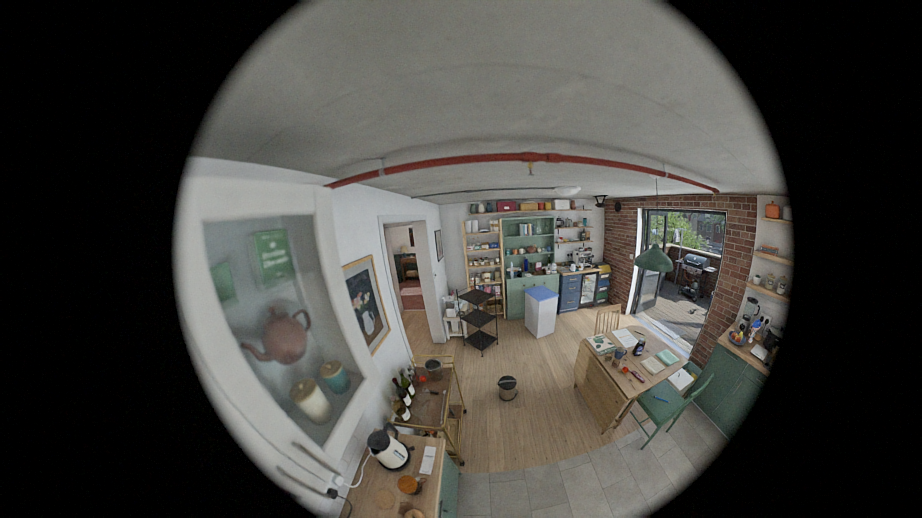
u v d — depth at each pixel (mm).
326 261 383
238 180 120
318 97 186
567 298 3218
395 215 1440
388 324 1135
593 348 1383
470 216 3369
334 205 711
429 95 298
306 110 202
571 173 1144
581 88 266
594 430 1043
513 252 3349
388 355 1071
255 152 213
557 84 267
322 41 80
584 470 685
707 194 1076
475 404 1613
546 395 1625
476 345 2527
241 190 131
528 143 631
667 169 703
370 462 425
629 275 2758
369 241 1042
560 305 3287
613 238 3196
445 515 318
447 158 617
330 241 402
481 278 3540
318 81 149
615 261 3181
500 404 1593
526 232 3248
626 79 195
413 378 1101
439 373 1207
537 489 626
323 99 199
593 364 1279
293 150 316
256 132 158
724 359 551
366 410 662
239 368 88
